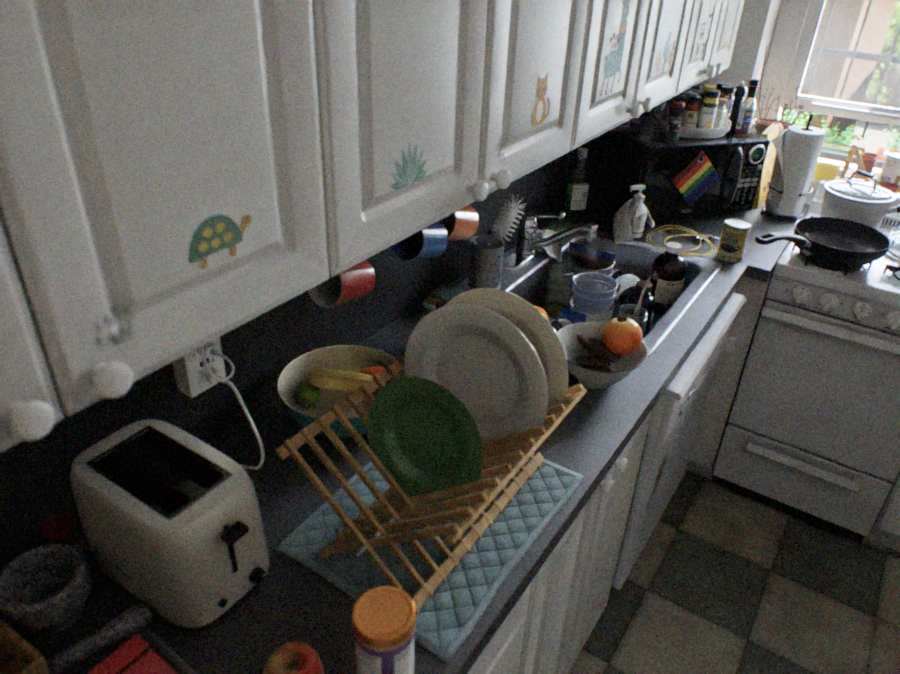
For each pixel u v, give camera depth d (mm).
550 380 1126
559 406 1092
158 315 729
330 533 1122
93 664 923
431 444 1050
